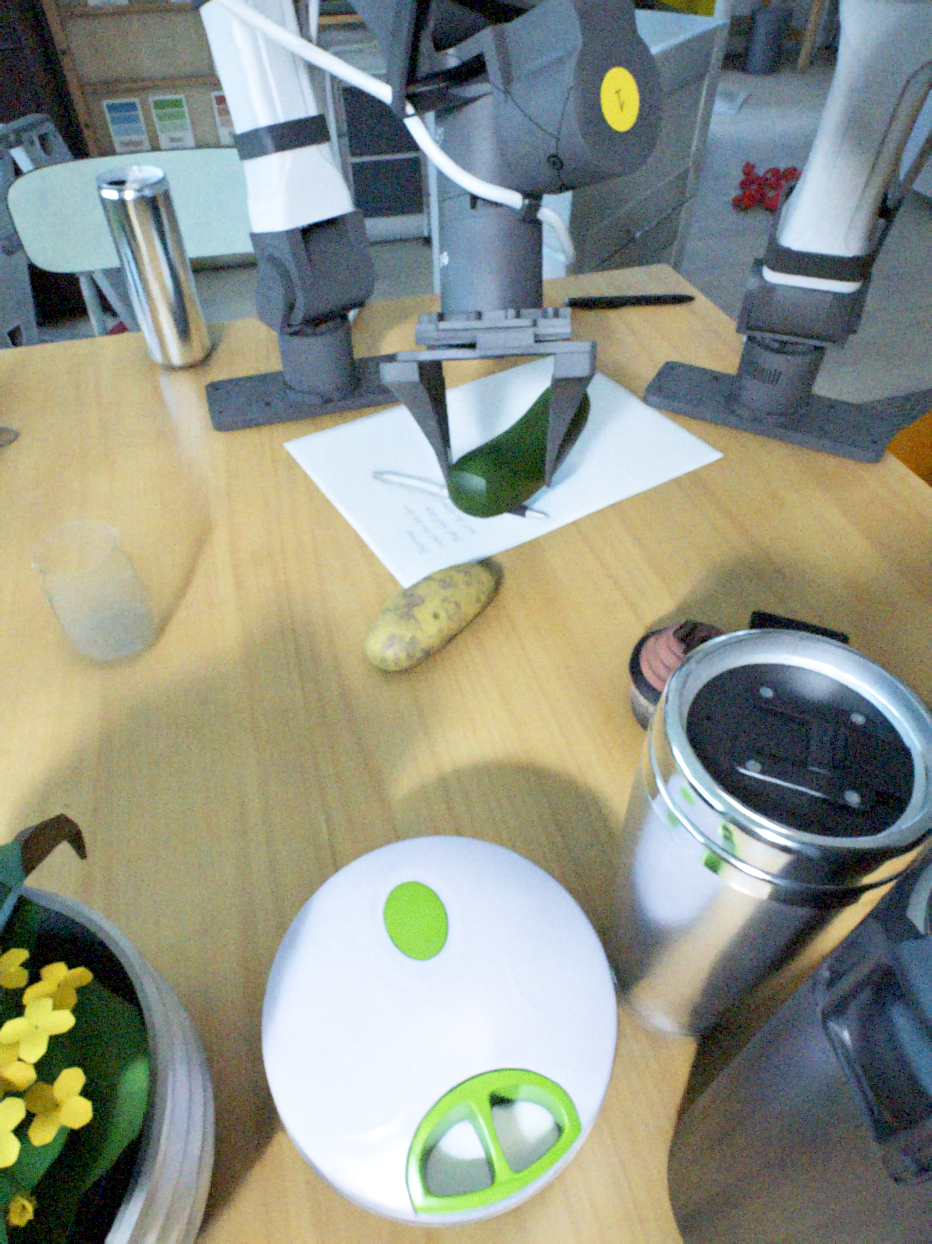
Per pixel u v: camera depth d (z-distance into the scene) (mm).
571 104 323
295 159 537
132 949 241
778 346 605
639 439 643
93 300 1122
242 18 350
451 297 413
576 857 388
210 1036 332
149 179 637
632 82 337
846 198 462
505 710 452
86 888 378
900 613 504
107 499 592
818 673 242
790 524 567
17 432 654
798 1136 179
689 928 241
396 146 2618
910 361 2251
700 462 621
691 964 257
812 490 595
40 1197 174
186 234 1101
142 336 775
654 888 246
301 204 550
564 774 421
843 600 512
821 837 192
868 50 383
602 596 516
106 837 397
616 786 416
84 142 2440
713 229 2960
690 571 533
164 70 2302
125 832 399
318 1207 292
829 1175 170
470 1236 285
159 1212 209
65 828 265
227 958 355
